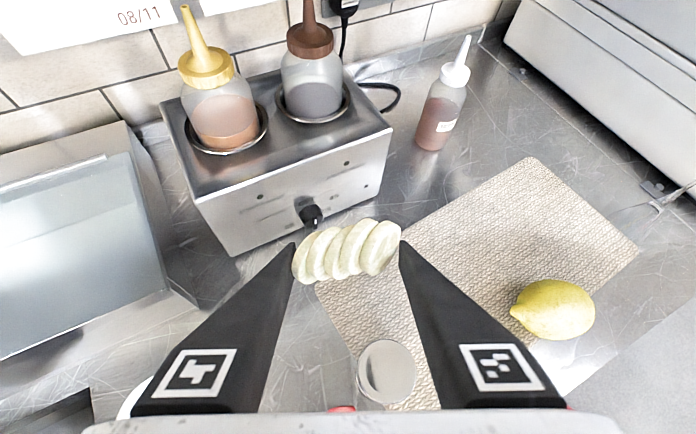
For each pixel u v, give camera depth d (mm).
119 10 164
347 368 413
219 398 90
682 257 518
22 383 368
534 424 76
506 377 94
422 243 502
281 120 405
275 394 395
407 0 612
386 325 438
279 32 543
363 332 432
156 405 89
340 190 465
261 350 118
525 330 444
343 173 433
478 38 766
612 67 589
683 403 1233
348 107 423
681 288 491
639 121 585
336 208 502
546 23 661
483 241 509
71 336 333
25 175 424
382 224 175
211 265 472
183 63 324
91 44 433
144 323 395
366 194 514
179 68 320
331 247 174
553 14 645
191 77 315
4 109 446
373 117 416
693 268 509
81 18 160
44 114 472
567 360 432
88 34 167
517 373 96
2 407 375
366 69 676
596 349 440
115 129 471
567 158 611
